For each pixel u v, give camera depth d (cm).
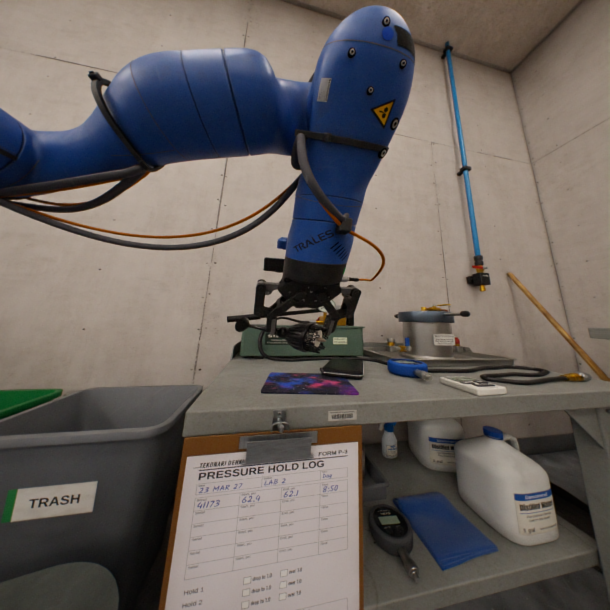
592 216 113.9
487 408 34.4
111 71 96.2
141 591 45.1
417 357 67.9
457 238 116.6
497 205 128.5
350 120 14.0
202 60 12.5
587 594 46.7
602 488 42.0
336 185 16.9
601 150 112.7
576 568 40.8
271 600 22.1
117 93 13.3
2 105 83.8
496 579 37.5
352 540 24.7
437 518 48.0
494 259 118.8
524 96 151.1
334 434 26.7
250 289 88.1
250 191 97.5
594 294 110.8
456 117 130.9
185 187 91.8
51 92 88.8
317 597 22.9
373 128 14.5
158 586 46.1
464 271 112.7
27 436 37.1
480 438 54.9
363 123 14.2
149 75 12.5
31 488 36.6
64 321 73.1
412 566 36.9
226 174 96.9
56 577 30.0
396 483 58.8
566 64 129.9
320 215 18.3
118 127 14.4
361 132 14.6
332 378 42.6
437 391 36.7
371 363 61.0
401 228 110.3
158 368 75.7
